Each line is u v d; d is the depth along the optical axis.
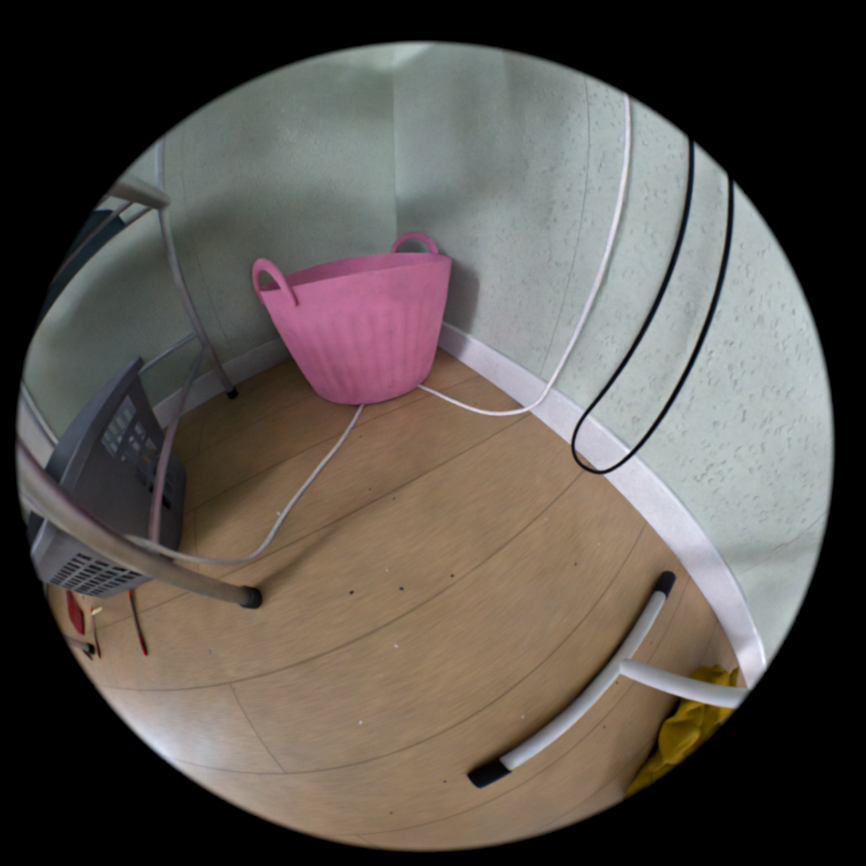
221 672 0.135
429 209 0.362
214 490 0.315
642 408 0.243
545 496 0.317
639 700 0.095
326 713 0.134
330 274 0.457
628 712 0.088
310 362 0.359
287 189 0.265
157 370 0.342
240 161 0.135
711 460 0.160
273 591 0.227
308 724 0.118
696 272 0.092
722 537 0.145
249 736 0.078
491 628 0.209
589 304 0.209
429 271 0.278
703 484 0.177
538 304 0.317
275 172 0.211
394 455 0.367
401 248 0.521
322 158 0.236
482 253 0.343
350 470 0.349
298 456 0.365
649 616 0.163
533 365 0.391
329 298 0.251
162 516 0.212
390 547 0.275
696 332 0.131
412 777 0.078
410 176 0.324
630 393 0.253
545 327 0.330
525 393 0.421
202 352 0.333
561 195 0.166
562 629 0.197
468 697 0.156
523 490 0.325
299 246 0.396
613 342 0.243
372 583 0.245
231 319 0.419
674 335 0.160
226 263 0.316
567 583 0.234
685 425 0.189
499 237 0.294
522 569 0.252
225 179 0.152
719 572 0.136
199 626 0.168
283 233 0.349
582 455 0.364
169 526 0.223
